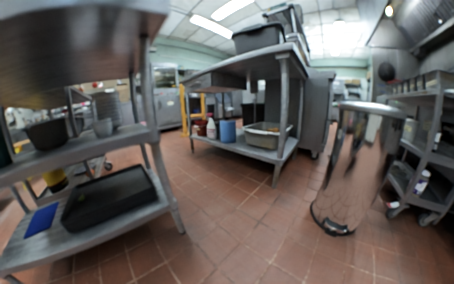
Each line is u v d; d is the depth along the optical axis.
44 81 0.188
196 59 3.701
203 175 1.028
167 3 0.166
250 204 0.679
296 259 0.326
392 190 0.410
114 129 0.425
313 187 0.728
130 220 0.320
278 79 1.137
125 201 0.342
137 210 0.368
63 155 0.164
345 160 0.339
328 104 0.857
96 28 0.137
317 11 1.331
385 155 0.203
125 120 2.192
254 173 1.008
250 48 0.608
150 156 1.486
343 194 0.341
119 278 0.245
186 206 0.688
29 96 0.196
